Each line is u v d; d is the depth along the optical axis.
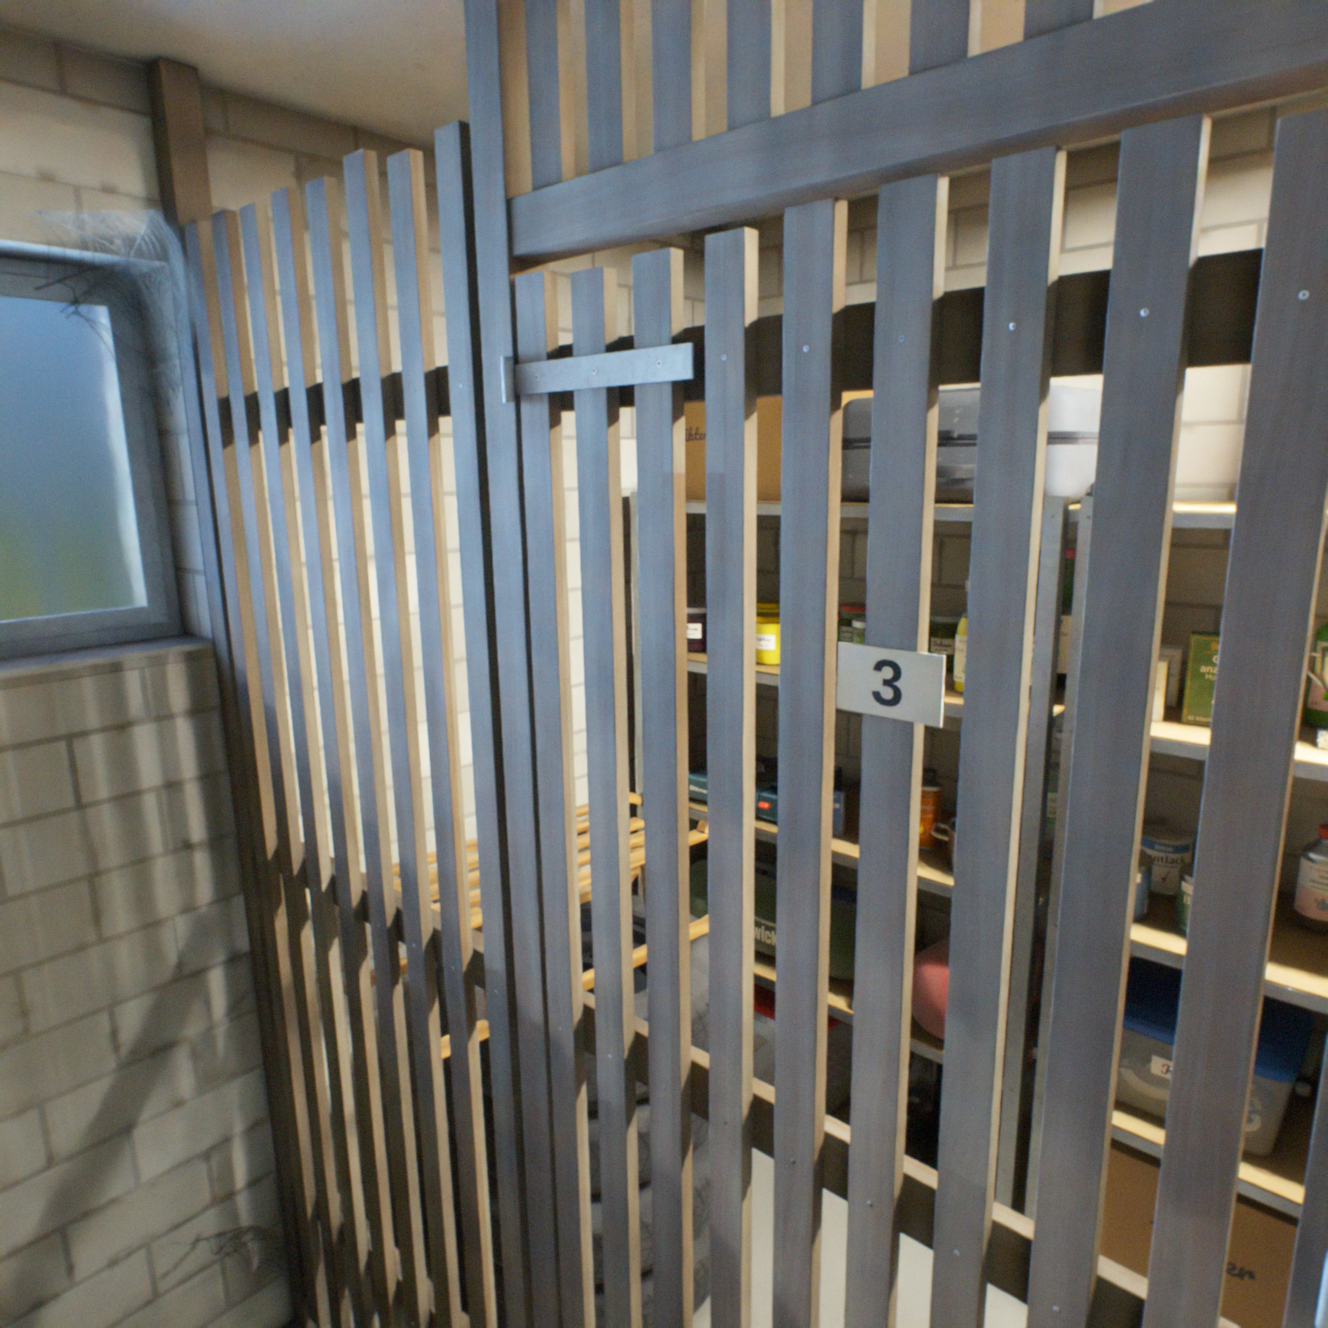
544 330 1.006
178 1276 1.825
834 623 0.843
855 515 2.001
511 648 1.134
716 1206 1.057
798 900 0.904
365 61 1.511
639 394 0.931
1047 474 1.741
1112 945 0.709
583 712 2.455
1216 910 0.656
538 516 1.062
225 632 1.675
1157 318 0.619
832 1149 0.956
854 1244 0.930
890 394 0.754
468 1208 1.437
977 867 0.773
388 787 2.038
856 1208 0.920
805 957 0.910
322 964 1.637
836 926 2.310
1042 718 1.802
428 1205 1.523
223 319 1.483
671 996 1.048
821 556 0.822
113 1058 1.680
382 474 1.258
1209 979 0.667
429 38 1.434
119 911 1.656
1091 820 0.704
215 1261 1.879
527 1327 1.386
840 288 0.780
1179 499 1.967
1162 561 0.646
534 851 1.171
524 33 1.001
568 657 1.092
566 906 1.148
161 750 1.674
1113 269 0.632
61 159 1.448
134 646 1.673
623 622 1.024
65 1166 1.643
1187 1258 0.711
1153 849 1.935
